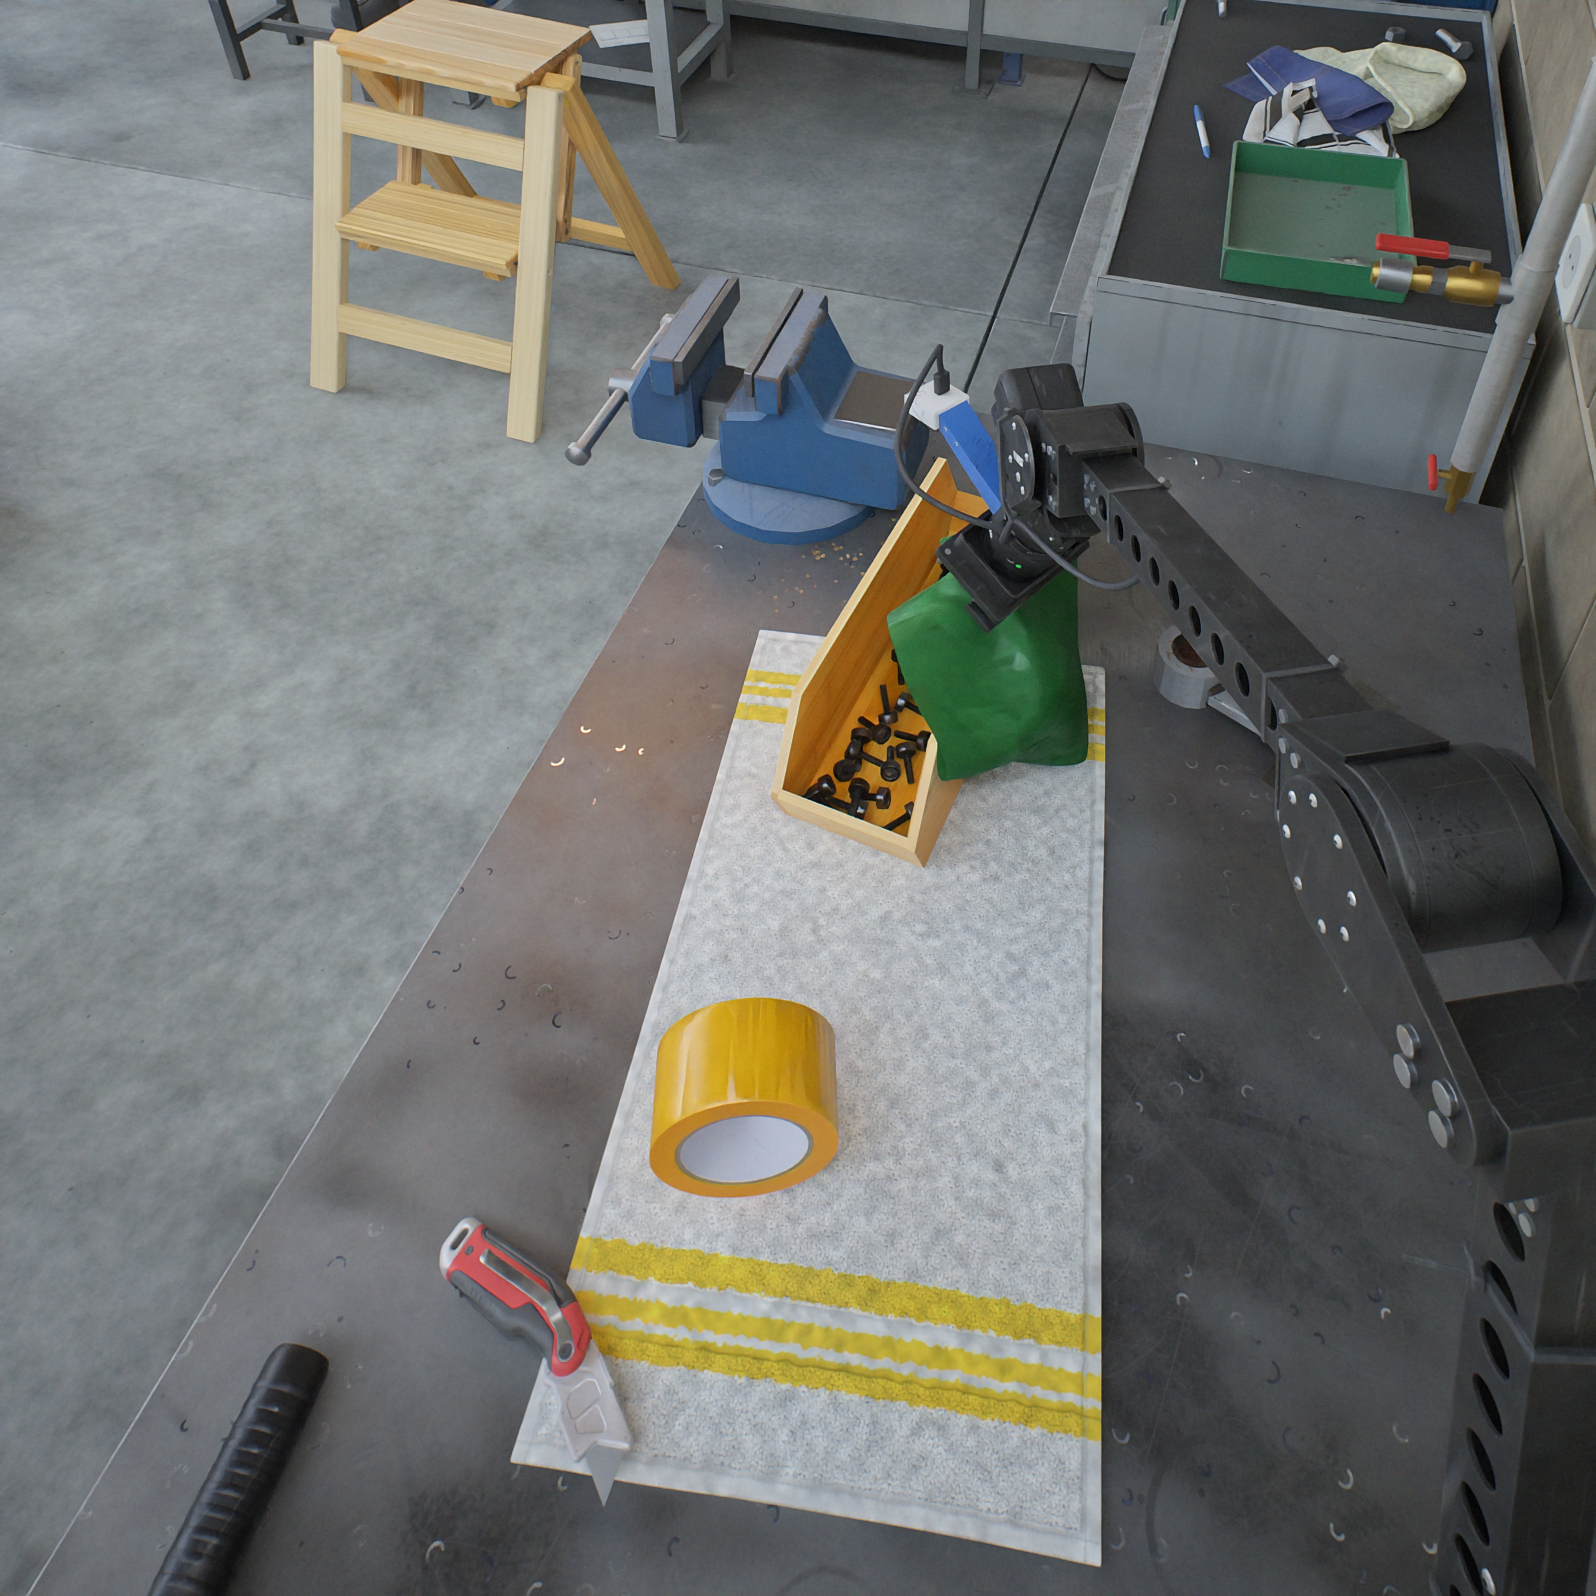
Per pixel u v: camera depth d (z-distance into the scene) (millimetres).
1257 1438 846
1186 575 714
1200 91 1995
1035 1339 872
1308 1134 969
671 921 1072
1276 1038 1016
